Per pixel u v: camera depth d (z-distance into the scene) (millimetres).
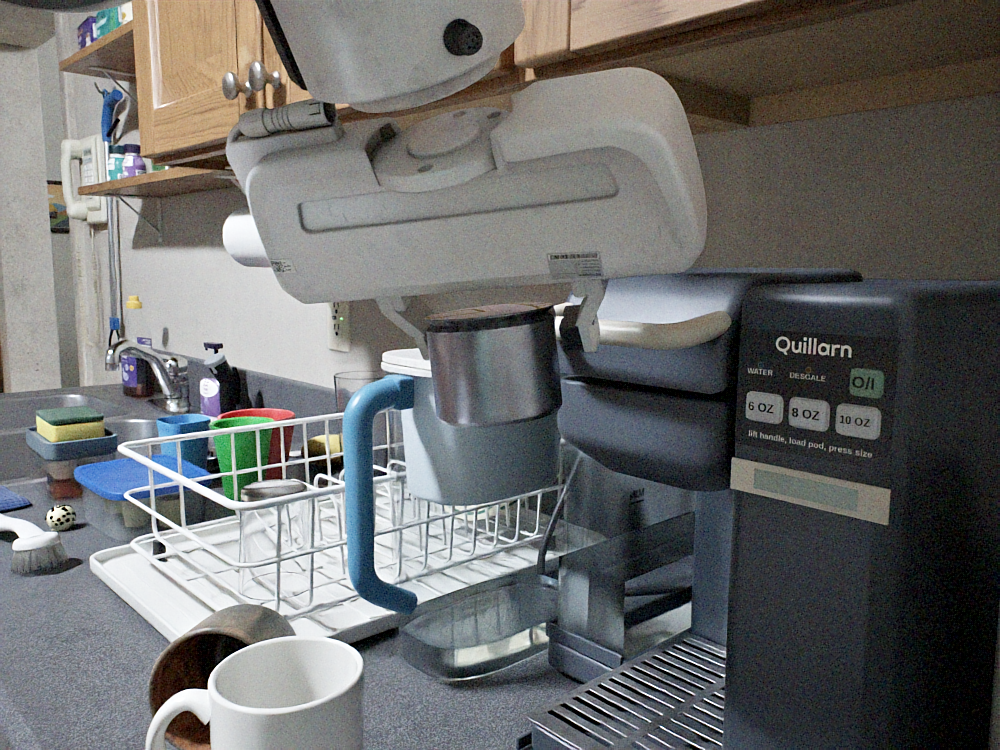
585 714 511
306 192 348
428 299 1209
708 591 610
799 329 373
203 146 1018
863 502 357
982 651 448
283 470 951
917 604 375
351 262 368
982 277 664
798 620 386
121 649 677
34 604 765
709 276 437
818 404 367
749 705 410
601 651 594
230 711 415
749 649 407
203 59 970
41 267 3226
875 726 366
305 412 1471
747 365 394
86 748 542
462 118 342
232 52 924
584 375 473
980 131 657
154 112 1093
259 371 1642
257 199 357
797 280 445
